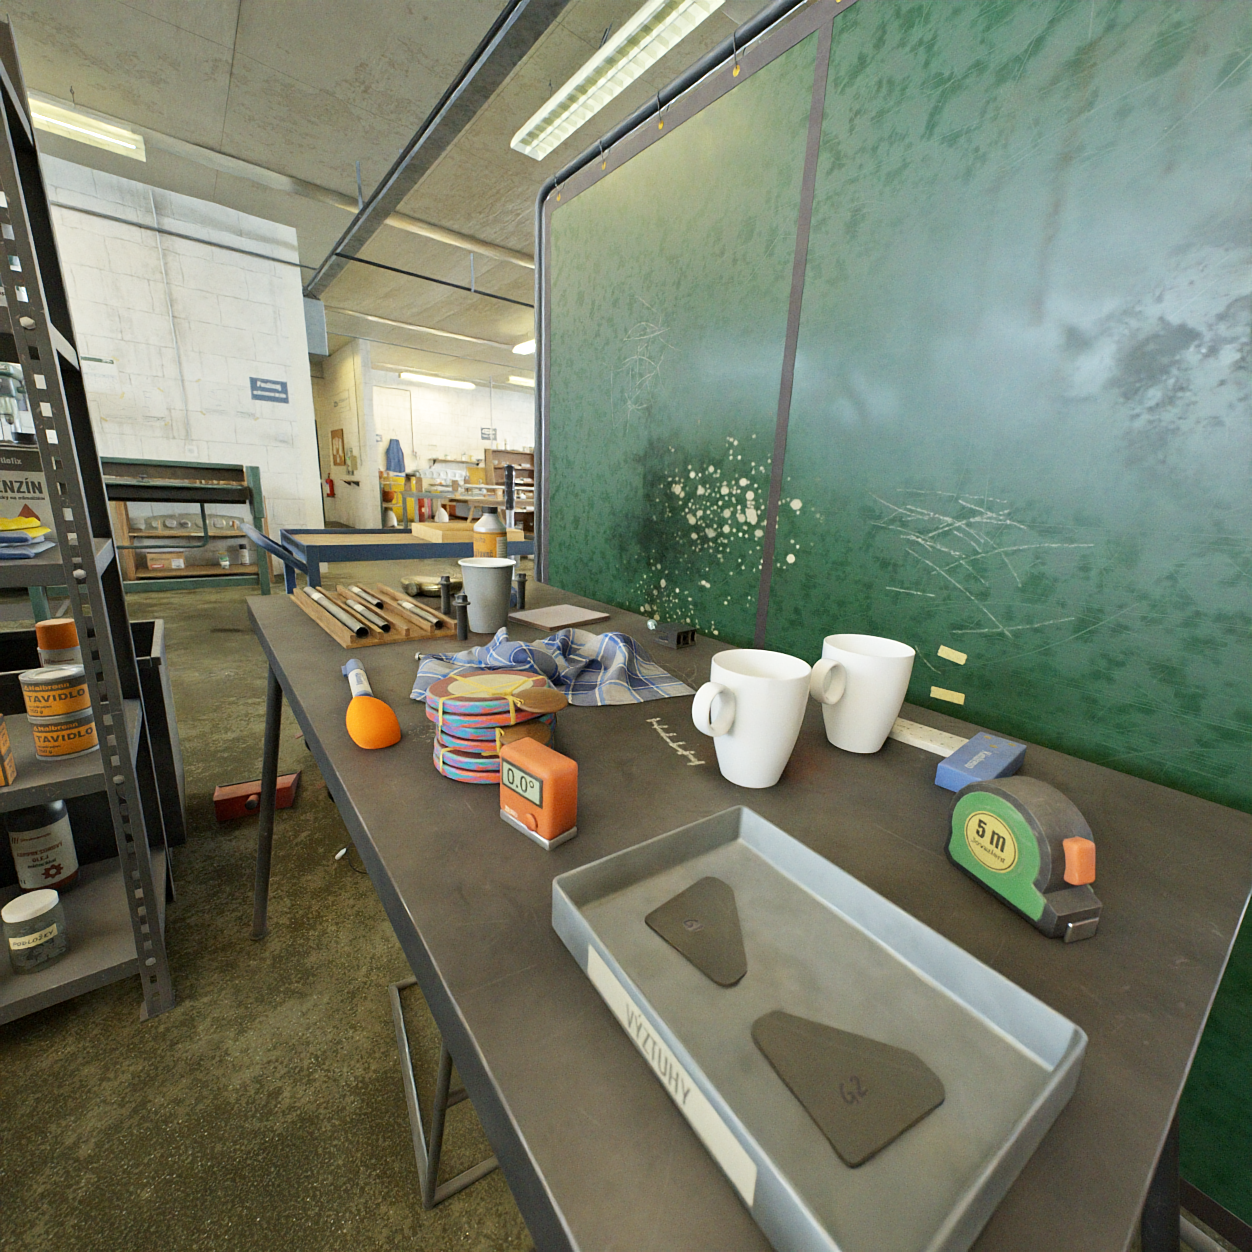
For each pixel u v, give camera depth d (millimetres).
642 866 348
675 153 1121
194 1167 883
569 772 380
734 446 1083
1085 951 321
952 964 281
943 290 769
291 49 3075
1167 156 595
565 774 377
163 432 5020
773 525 1030
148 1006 1104
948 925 334
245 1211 834
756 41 2846
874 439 865
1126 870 395
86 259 4545
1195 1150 669
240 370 5247
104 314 4662
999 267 717
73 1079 1001
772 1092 234
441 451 13379
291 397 5521
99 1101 968
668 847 358
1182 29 580
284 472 5615
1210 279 580
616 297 1311
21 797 932
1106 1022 279
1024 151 687
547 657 662
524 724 454
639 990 246
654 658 823
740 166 1004
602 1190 202
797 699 446
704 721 426
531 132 3284
